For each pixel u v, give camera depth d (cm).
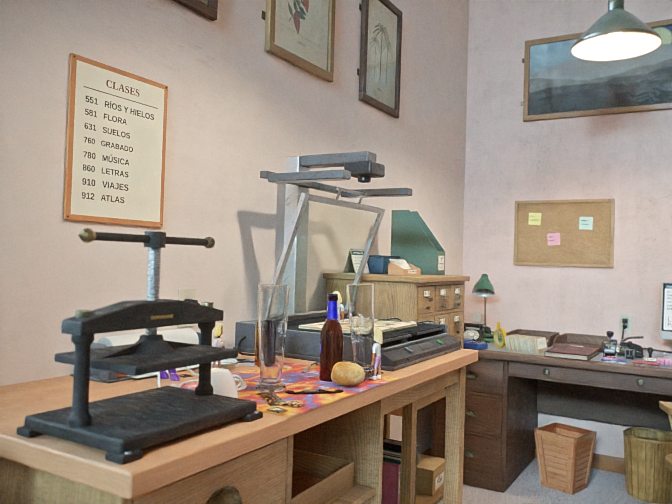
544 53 394.0
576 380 306.8
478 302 411.5
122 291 172.8
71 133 157.2
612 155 372.2
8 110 143.8
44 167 151.8
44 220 152.0
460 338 288.8
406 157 336.7
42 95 151.1
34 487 102.8
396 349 186.2
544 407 381.2
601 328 372.0
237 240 215.3
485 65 414.7
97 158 164.0
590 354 309.8
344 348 184.6
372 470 166.9
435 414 343.8
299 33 244.6
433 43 367.8
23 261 147.5
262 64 226.0
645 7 365.7
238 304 216.2
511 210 402.3
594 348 330.8
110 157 167.6
